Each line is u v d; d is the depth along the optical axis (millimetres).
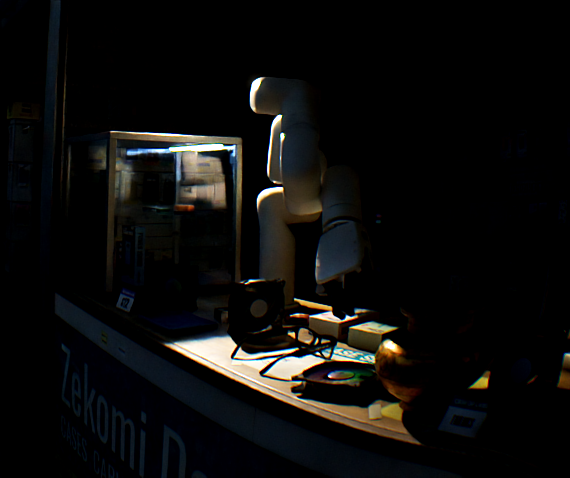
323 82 4534
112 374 1321
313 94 1272
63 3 2052
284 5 4152
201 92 4038
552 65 2930
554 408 442
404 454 499
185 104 3933
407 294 3151
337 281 945
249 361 954
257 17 4025
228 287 1630
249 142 4083
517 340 541
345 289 893
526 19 2977
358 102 4250
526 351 506
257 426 804
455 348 574
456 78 3672
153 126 3843
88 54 3756
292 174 1051
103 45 3810
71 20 3634
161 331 1189
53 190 1910
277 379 842
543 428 407
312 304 1419
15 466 1899
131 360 1251
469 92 3363
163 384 1101
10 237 3097
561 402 451
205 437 917
